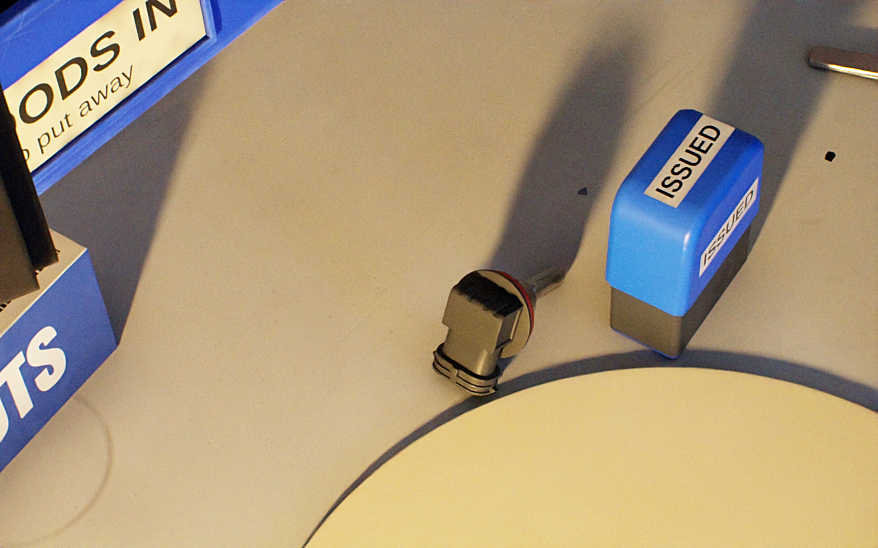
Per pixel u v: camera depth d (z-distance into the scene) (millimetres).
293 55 783
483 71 775
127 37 464
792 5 790
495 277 670
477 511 651
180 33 480
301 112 765
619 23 788
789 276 709
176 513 658
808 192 732
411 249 722
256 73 778
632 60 775
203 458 671
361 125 760
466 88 769
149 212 737
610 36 784
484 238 724
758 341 692
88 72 460
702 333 695
